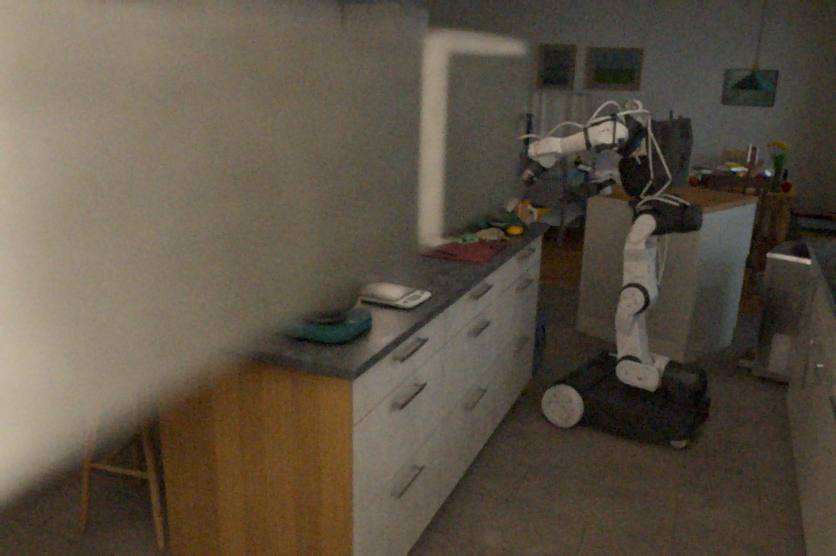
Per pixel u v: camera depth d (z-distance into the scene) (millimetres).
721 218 4094
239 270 128
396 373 2063
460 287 2439
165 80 106
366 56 161
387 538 2170
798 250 3854
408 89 183
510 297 3120
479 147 241
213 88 116
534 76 7994
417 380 2224
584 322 4682
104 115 96
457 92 216
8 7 82
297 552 2006
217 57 115
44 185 89
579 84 7827
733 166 6861
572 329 4754
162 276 111
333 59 148
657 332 4283
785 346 3897
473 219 246
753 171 5758
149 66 102
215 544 2129
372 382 1920
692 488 2955
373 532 2064
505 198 278
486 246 2997
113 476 2930
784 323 3876
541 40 7868
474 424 2870
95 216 97
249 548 2077
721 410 3654
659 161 3075
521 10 7871
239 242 127
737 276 4401
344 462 1861
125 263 103
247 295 132
